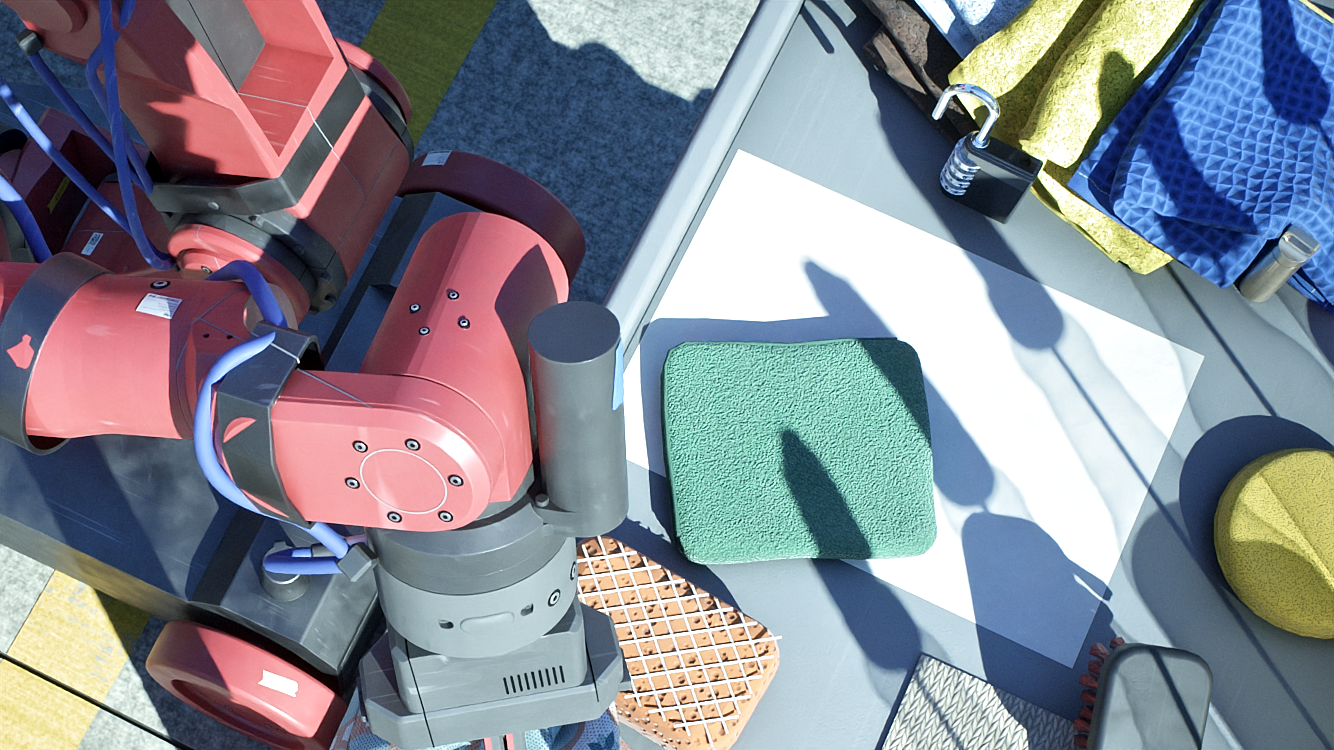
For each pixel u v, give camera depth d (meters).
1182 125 1.063
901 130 1.138
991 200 1.106
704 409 1.071
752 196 1.126
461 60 2.067
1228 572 1.048
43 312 0.759
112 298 0.757
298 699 1.685
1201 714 0.975
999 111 1.044
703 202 1.125
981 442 1.084
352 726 1.014
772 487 1.058
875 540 1.049
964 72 1.100
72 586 1.905
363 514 0.723
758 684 1.008
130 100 1.250
